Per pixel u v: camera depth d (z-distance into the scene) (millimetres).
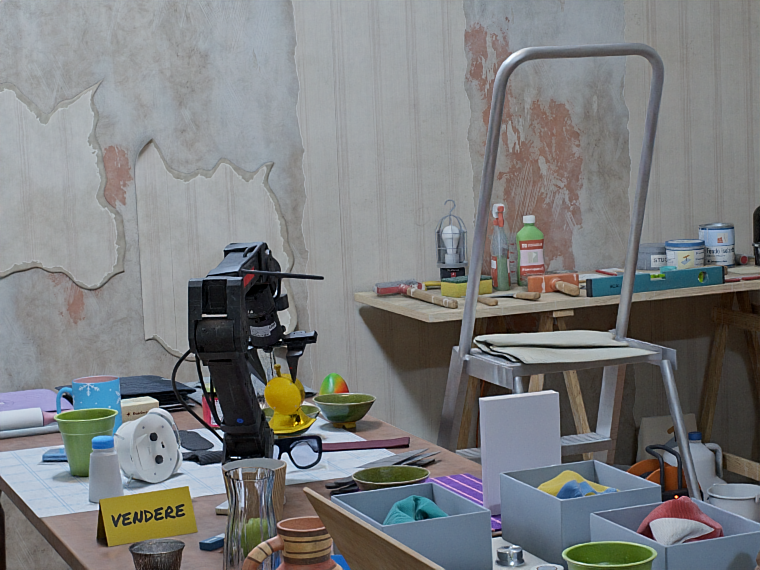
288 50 5372
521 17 5644
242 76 5327
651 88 3521
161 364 5321
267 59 5351
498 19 5615
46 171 5137
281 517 2881
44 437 3735
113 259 5234
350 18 5435
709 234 5659
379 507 2709
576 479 2686
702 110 5918
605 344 3580
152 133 5244
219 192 5333
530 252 5426
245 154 5354
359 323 5541
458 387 3643
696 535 2422
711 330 6012
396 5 5485
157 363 5316
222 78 5305
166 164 5265
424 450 3353
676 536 2395
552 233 5757
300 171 5423
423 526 2515
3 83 5068
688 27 5868
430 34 5536
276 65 5363
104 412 3408
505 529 2776
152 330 5298
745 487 5537
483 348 3639
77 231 5188
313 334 3151
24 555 5223
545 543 2650
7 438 3740
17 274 5138
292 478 3263
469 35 5584
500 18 5617
